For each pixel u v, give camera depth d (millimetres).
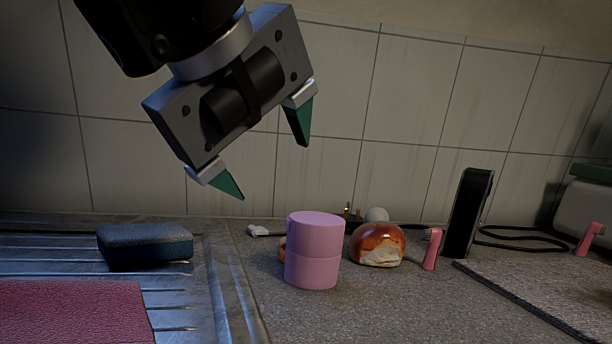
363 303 460
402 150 744
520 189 841
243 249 584
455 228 611
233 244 588
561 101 767
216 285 463
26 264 480
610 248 719
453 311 464
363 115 699
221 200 716
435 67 687
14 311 355
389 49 658
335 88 668
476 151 778
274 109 663
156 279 476
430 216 825
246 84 312
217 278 479
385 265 567
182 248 522
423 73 687
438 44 671
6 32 547
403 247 564
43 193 648
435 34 662
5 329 338
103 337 342
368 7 629
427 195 800
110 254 478
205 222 679
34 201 651
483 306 485
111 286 393
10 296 360
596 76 759
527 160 812
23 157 618
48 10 545
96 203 673
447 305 477
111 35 267
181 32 272
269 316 412
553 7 691
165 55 278
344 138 711
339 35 632
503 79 722
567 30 714
